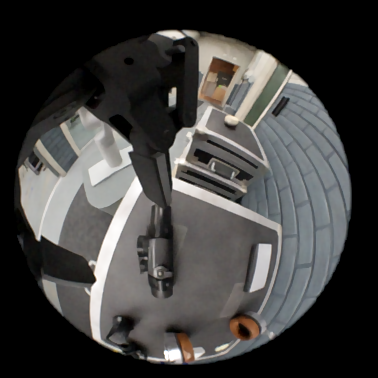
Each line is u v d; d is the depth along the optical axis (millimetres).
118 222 148
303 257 113
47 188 474
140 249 104
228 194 519
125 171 466
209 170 451
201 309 109
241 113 1151
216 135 289
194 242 163
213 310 108
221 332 70
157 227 111
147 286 117
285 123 270
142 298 104
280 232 208
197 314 102
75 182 636
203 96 3020
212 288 132
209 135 290
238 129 385
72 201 565
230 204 207
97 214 602
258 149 348
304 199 184
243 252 170
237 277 146
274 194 359
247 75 600
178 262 144
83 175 400
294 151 242
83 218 554
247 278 141
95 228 559
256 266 147
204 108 1947
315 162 126
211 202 199
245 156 309
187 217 178
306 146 161
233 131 351
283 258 194
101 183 412
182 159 438
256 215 212
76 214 542
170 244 113
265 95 605
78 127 953
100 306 66
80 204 583
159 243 109
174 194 190
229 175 426
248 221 201
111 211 455
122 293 99
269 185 407
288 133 266
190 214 181
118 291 99
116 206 436
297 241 168
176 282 129
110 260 119
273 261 171
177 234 163
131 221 155
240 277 146
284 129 292
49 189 487
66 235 441
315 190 133
